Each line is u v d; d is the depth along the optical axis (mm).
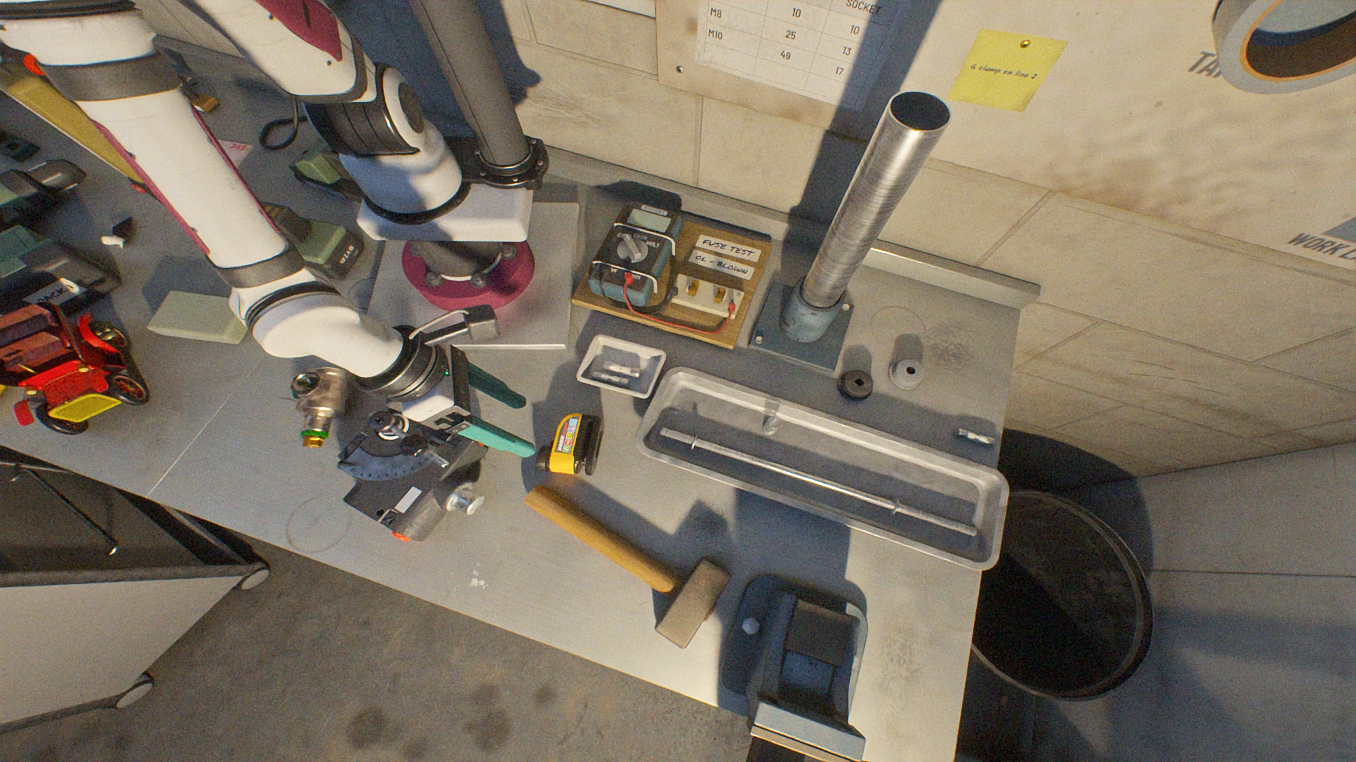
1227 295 672
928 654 597
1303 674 819
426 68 753
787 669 514
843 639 520
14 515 962
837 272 574
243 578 1317
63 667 1022
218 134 854
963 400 729
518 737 1273
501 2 613
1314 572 855
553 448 632
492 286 694
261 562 1372
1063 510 1055
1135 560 981
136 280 738
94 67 229
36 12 213
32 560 889
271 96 895
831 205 749
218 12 317
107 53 230
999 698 1360
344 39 403
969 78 505
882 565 634
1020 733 1329
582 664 1343
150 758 1219
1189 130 486
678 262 781
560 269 763
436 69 748
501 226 574
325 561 603
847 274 579
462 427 461
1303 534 890
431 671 1319
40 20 214
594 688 1322
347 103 449
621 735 1285
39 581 873
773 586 603
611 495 651
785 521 649
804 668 515
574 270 783
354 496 583
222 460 644
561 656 1347
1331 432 868
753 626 576
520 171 588
